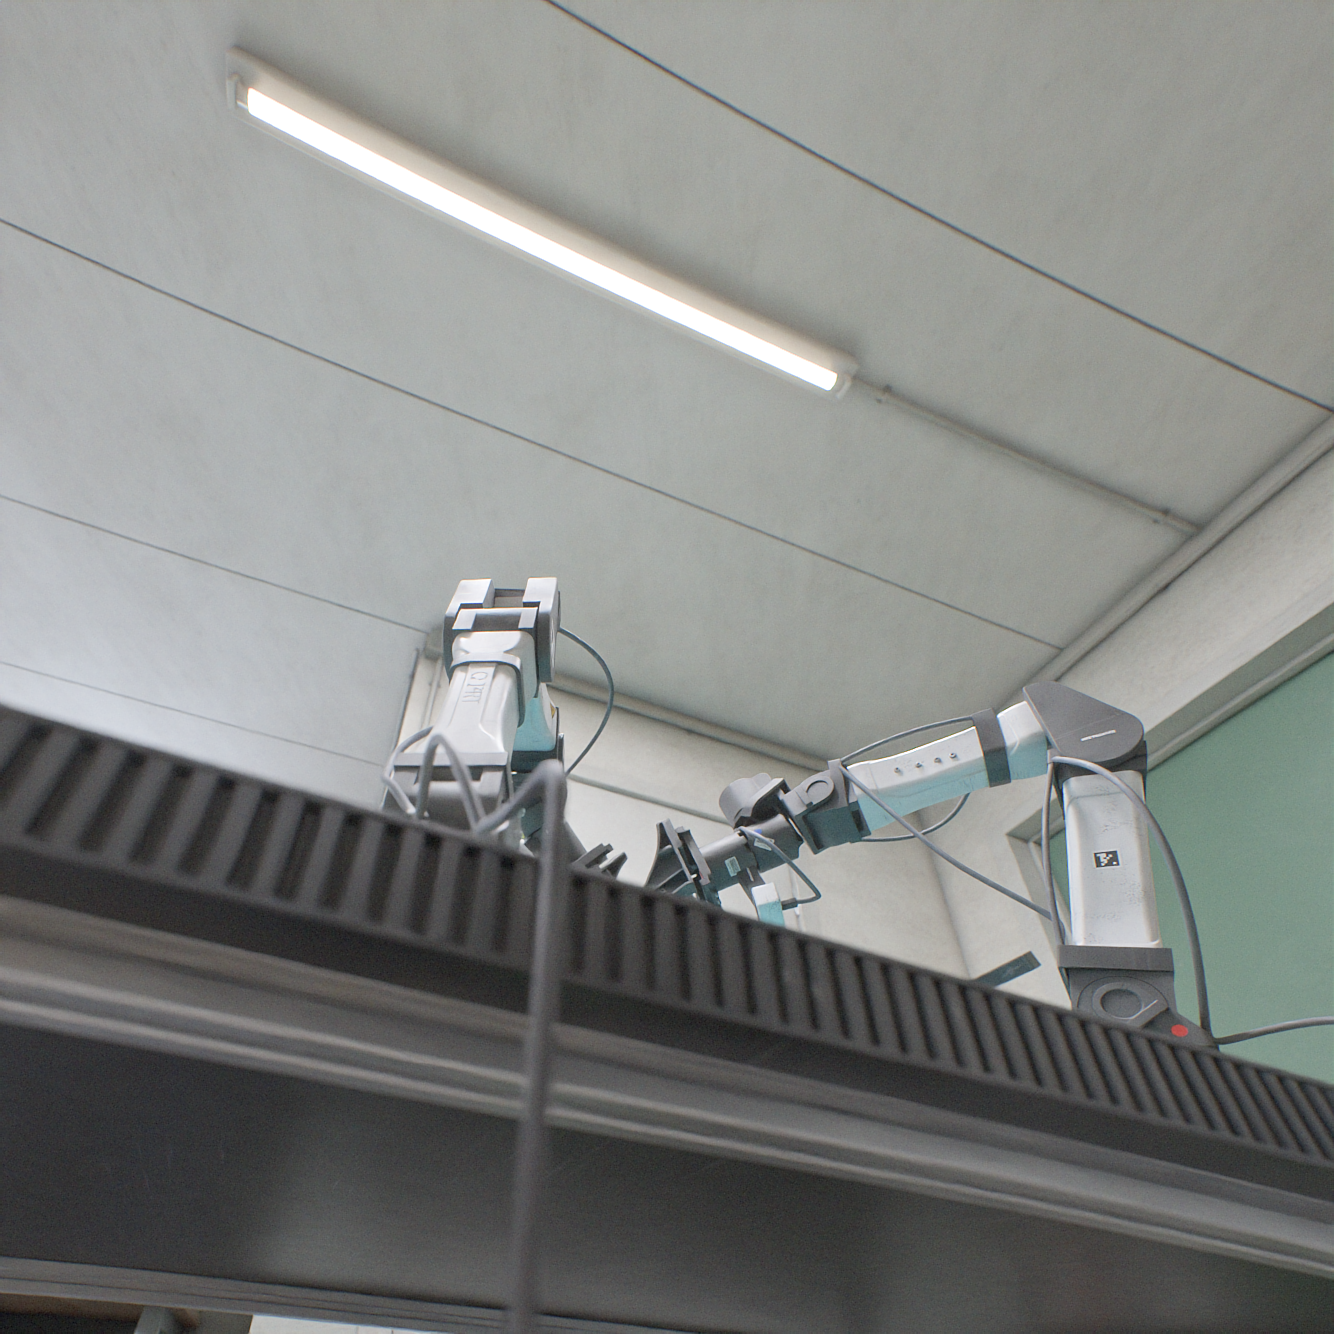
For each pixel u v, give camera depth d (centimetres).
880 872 221.5
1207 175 131.0
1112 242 137.7
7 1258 93.9
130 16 124.1
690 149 130.3
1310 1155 30.7
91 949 21.6
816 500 176.2
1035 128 127.1
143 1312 148.8
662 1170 44.6
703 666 217.1
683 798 209.3
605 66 123.7
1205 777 171.3
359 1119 40.3
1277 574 159.3
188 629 217.9
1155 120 126.2
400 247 143.2
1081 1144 32.2
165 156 136.1
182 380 164.3
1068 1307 74.5
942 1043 26.4
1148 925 58.7
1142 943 57.9
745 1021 23.5
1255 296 143.3
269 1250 79.1
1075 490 171.2
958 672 212.7
